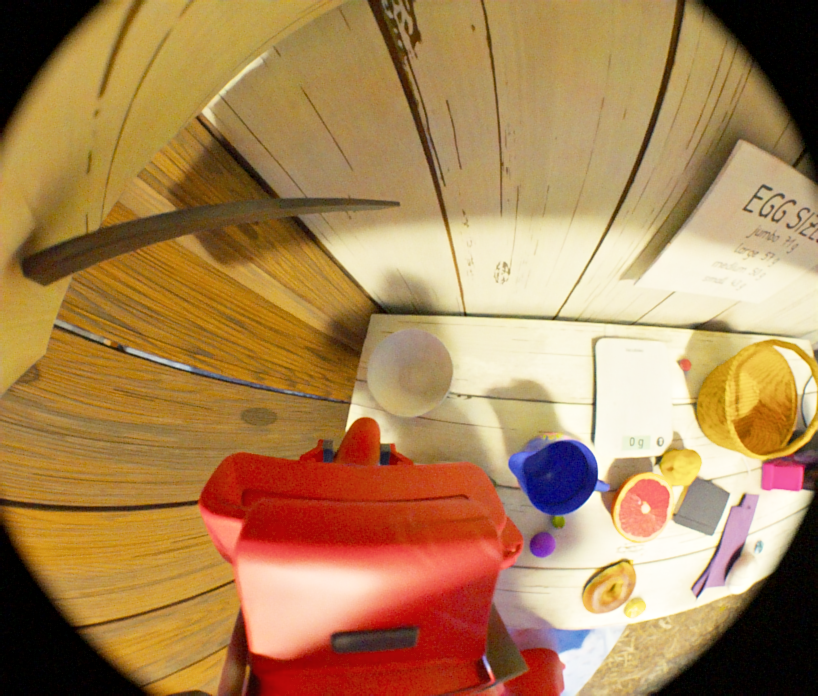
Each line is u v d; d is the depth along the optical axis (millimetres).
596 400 303
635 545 177
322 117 145
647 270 186
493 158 162
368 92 123
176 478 192
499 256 289
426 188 211
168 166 118
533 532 260
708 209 84
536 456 306
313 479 130
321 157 186
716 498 124
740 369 170
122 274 145
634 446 237
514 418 344
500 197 200
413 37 81
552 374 346
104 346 131
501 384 371
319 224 288
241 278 276
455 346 422
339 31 77
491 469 326
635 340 290
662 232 155
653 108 66
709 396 180
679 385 242
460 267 332
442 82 110
